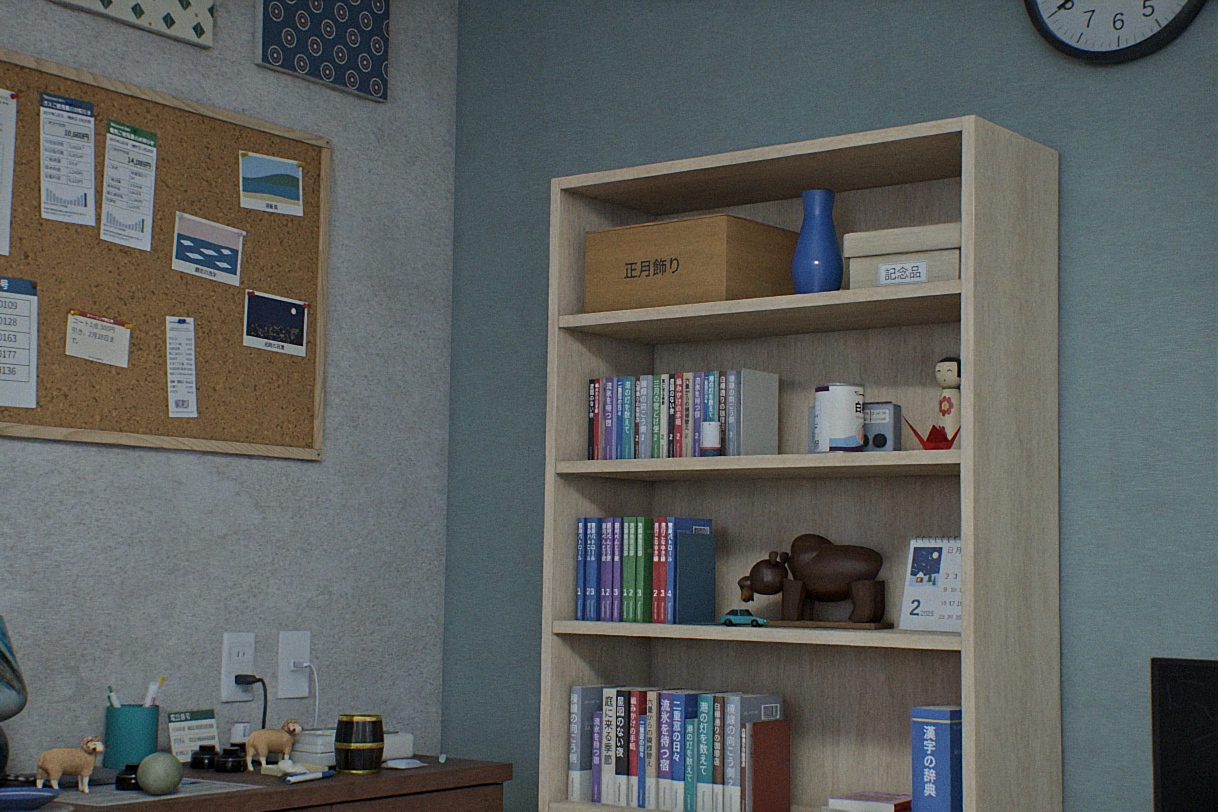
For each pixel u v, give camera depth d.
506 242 3.699
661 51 3.504
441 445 3.734
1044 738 2.869
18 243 2.961
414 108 3.711
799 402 3.240
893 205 3.159
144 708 2.990
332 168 3.525
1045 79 3.032
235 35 3.349
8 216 2.946
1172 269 2.881
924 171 3.054
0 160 2.940
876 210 3.178
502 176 3.719
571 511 3.224
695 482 3.358
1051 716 2.892
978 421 2.739
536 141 3.673
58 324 3.012
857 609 2.981
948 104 3.133
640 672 3.364
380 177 3.626
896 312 2.970
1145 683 2.856
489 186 3.738
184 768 3.040
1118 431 2.911
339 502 3.504
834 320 3.071
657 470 3.066
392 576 3.609
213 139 3.282
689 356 3.388
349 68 3.538
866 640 2.807
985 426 2.757
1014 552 2.816
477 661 3.659
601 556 3.199
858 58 3.245
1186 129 2.887
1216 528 2.810
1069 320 2.974
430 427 3.711
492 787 3.142
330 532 3.483
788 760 3.058
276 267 3.386
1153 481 2.872
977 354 2.745
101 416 3.070
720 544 3.315
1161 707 2.566
